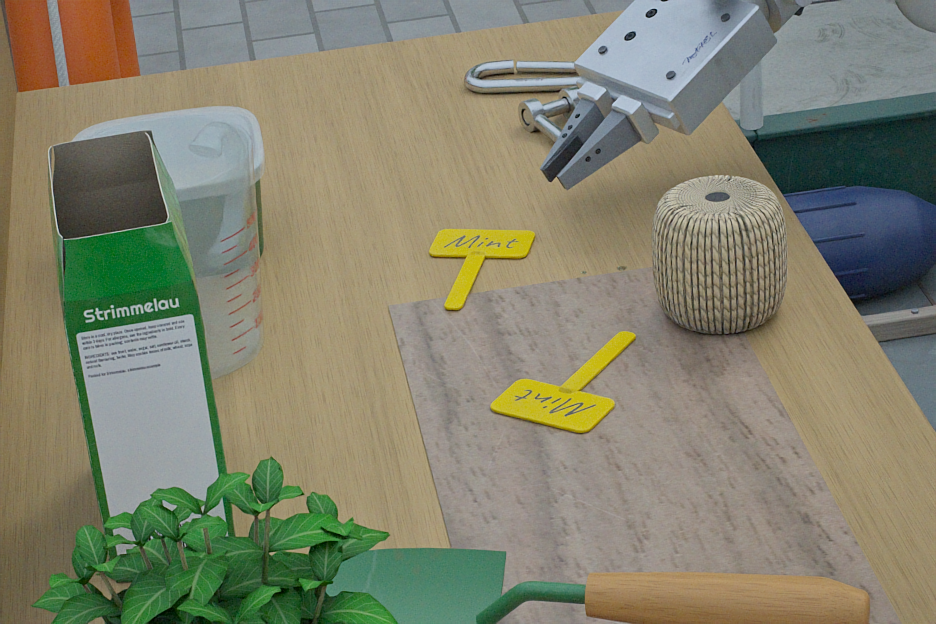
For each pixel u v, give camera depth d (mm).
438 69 1694
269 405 1287
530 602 1101
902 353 2945
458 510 1176
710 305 1292
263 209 1510
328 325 1363
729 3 1436
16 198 1558
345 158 1570
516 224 1459
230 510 1138
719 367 1279
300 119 1634
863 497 1157
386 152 1573
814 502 1155
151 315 1081
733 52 1421
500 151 1558
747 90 3044
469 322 1349
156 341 1087
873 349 1285
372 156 1569
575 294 1368
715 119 1574
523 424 1244
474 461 1216
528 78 1639
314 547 840
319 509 865
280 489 835
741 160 1514
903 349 2954
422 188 1518
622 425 1235
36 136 1648
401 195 1511
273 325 1369
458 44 1733
